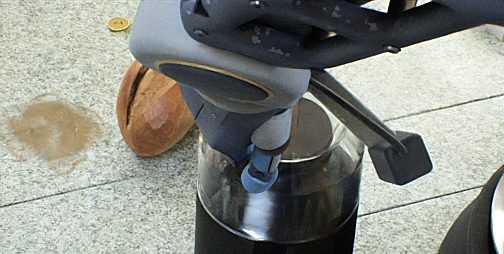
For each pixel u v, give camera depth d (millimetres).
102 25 1454
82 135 1303
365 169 1286
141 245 1187
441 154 1311
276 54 416
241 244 815
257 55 426
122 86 1275
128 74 1276
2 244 1179
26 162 1268
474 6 236
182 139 1307
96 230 1199
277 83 446
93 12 1473
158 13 444
